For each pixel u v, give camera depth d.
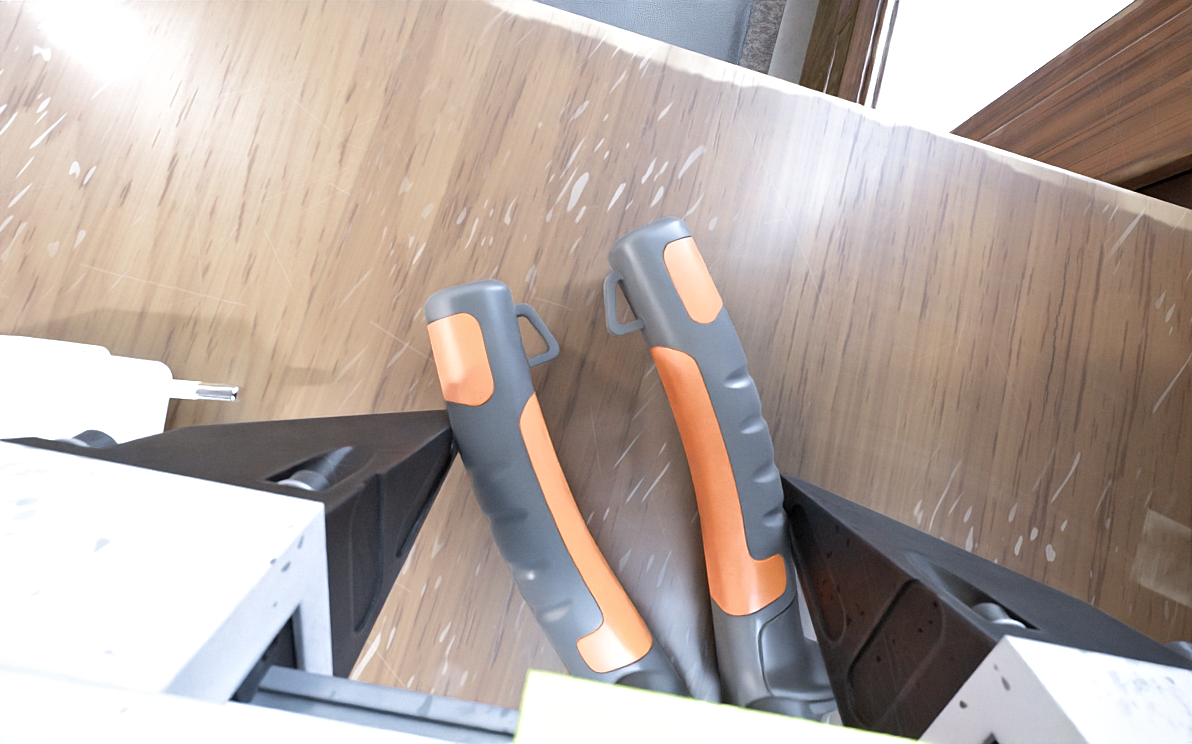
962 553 0.086
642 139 0.134
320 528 0.053
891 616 0.073
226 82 0.128
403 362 0.123
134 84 0.126
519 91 0.133
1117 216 0.143
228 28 0.129
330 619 0.060
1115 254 0.141
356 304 0.124
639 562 0.121
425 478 0.090
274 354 0.121
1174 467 0.135
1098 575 0.130
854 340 0.132
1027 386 0.134
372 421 0.092
